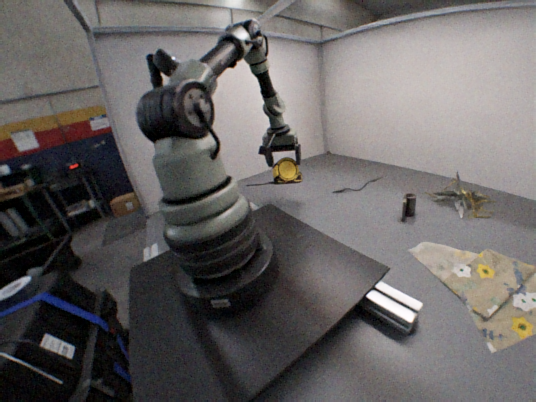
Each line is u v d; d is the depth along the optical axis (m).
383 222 0.554
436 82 0.723
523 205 0.598
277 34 0.796
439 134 0.806
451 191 0.659
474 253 0.403
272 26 3.834
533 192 0.622
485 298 0.302
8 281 0.558
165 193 0.204
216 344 0.208
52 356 0.317
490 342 0.233
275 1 3.602
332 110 1.147
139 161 0.562
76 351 0.408
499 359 0.208
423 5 5.014
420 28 0.659
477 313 0.281
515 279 0.323
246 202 0.290
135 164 0.552
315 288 0.305
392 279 0.373
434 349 0.242
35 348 0.283
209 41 0.610
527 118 0.553
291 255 0.376
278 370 0.188
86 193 2.186
